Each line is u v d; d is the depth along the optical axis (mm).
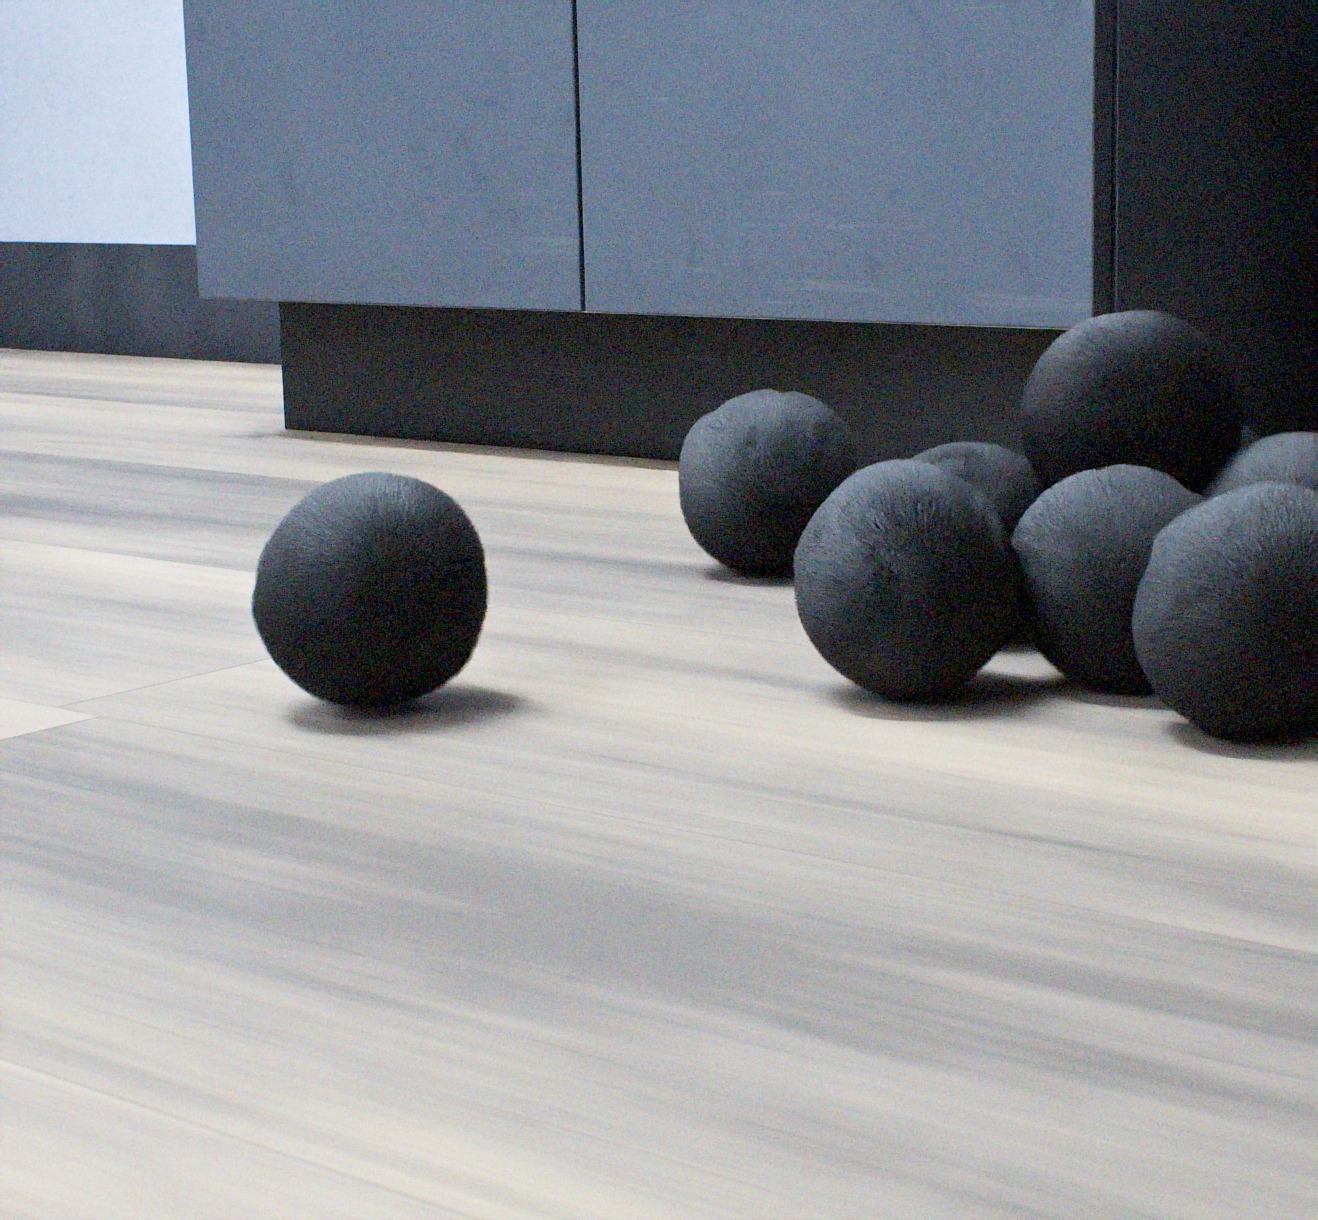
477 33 1496
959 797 772
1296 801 759
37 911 683
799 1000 599
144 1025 594
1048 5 1259
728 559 1138
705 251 1415
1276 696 810
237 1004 606
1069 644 890
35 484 1511
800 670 954
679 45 1404
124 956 643
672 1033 580
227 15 1626
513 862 716
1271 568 802
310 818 767
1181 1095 536
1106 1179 495
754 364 1494
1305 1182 492
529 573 1173
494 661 984
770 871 702
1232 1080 544
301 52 1589
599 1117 532
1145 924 649
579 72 1452
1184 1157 505
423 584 866
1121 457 956
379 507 872
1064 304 1279
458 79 1510
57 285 2404
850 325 1447
